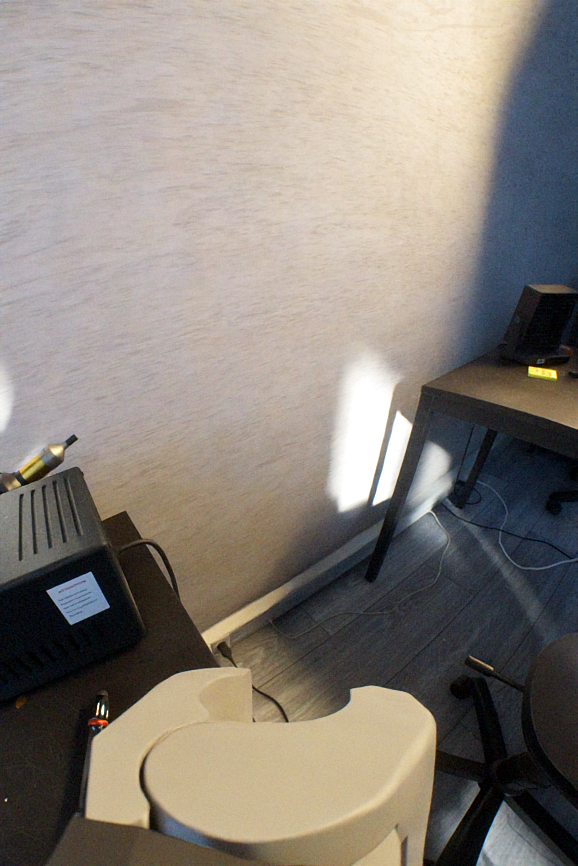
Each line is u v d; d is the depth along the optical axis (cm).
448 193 55.4
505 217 68.1
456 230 61.5
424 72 39.7
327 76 35.5
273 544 85.2
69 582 22.0
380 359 69.3
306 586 98.4
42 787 20.4
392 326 66.1
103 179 33.2
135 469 54.1
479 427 121.0
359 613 94.3
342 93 37.6
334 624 93.9
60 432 45.5
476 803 40.6
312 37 31.7
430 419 67.4
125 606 25.8
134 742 6.7
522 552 94.3
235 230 42.3
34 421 43.1
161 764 5.8
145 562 38.7
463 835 37.1
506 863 37.6
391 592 97.7
